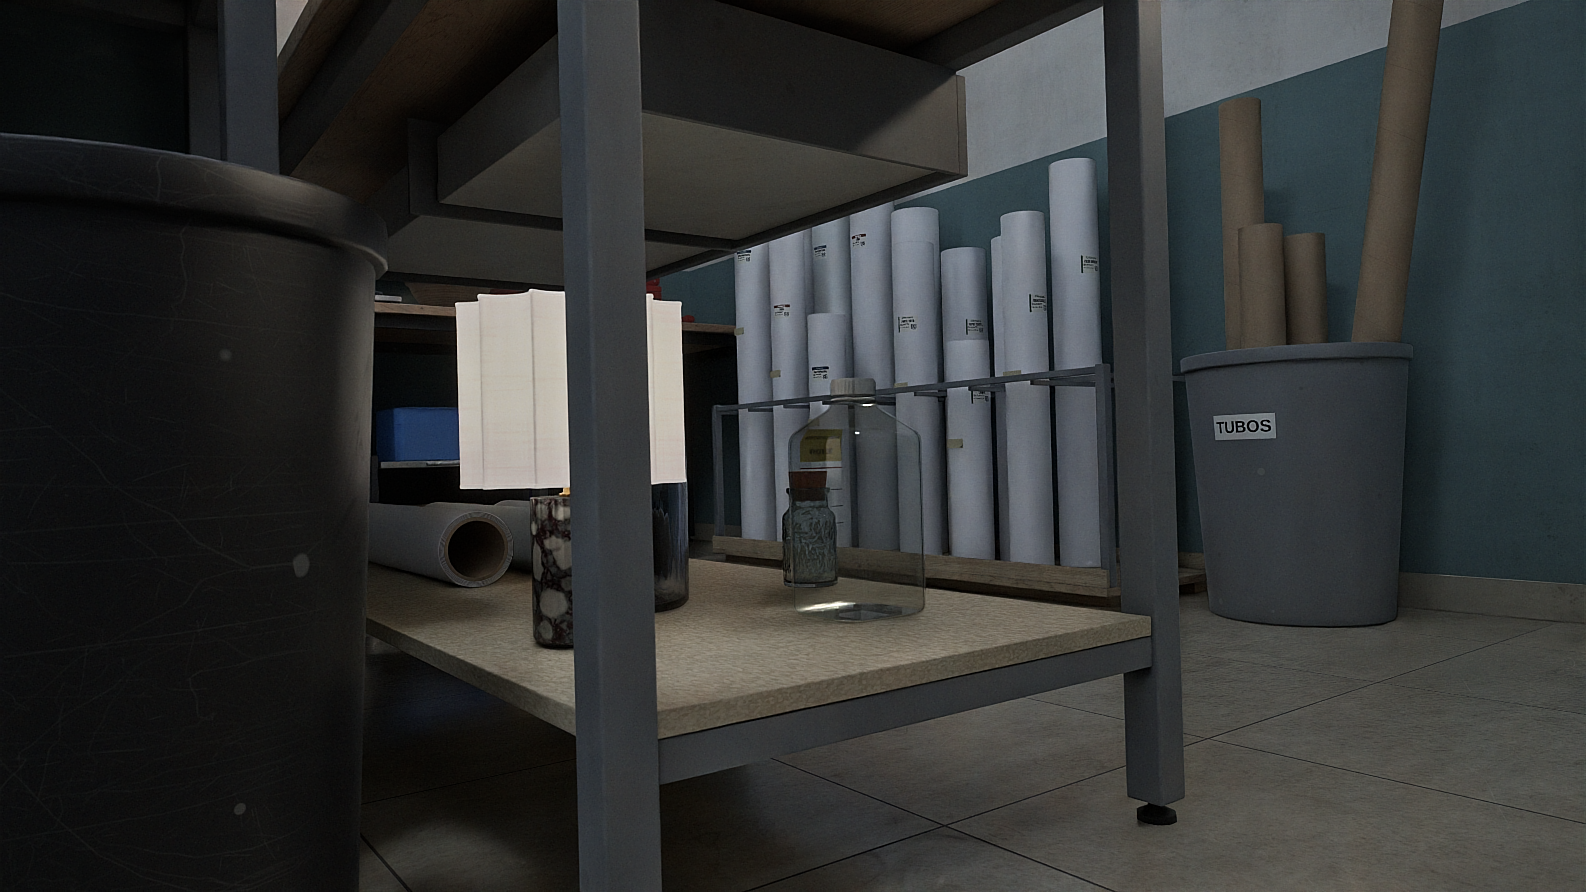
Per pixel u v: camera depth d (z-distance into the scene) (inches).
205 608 20.58
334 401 23.36
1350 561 77.15
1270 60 95.24
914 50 47.83
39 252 18.89
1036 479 99.47
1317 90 91.78
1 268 18.70
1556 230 77.45
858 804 41.13
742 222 57.35
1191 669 64.35
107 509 19.48
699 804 41.65
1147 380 37.78
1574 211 76.52
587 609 24.85
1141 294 37.91
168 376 20.04
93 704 19.44
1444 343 83.79
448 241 60.14
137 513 19.74
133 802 19.81
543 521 34.37
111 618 19.56
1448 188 83.35
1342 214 90.19
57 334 19.02
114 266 19.44
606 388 24.63
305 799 22.67
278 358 21.78
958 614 39.39
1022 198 119.65
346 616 24.12
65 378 19.09
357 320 24.38
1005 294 101.15
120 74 42.88
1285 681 60.40
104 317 19.38
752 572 55.86
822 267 136.67
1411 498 86.01
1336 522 77.00
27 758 19.06
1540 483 78.55
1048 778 43.74
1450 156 83.20
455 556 59.23
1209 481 83.40
